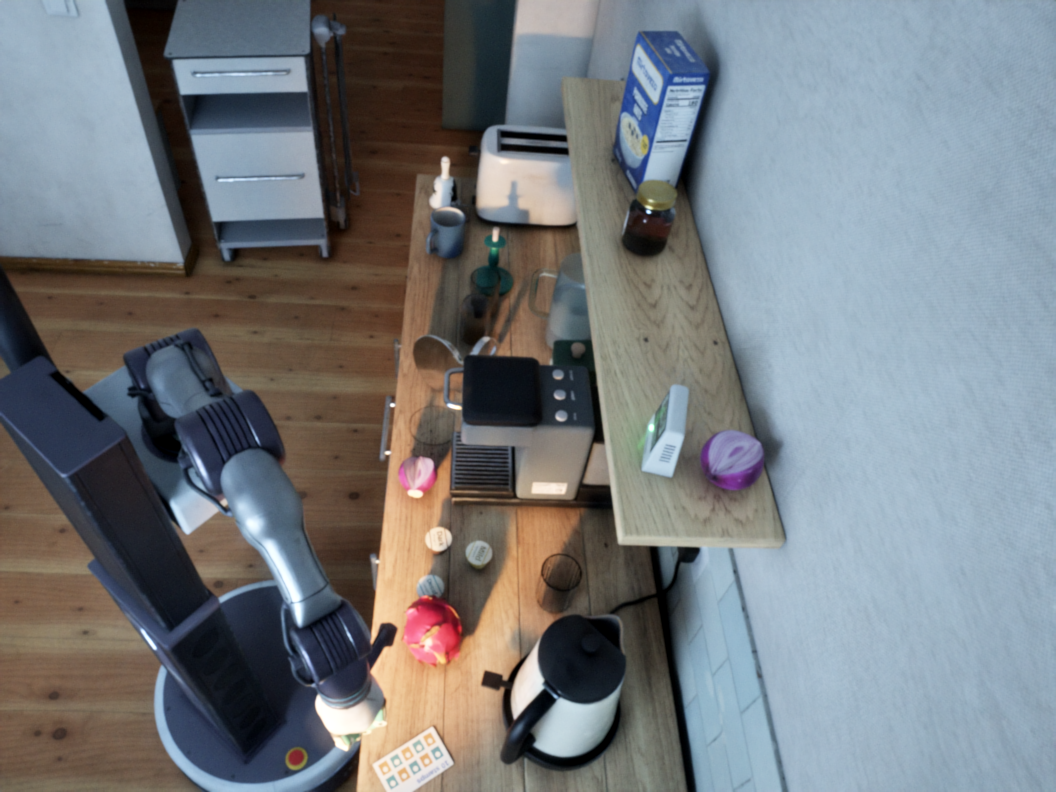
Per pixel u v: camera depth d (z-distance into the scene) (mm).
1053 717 473
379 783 1075
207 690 1339
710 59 1184
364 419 2580
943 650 580
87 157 2538
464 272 1786
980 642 539
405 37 4361
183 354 900
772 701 881
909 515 633
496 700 1163
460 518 1359
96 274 2914
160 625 1157
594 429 1211
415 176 3501
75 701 1922
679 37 1173
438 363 1498
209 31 2440
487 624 1238
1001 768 514
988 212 547
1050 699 475
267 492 721
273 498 721
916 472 626
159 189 2650
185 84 2414
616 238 1184
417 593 1231
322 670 737
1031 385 500
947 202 595
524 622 1246
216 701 1395
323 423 2555
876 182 700
